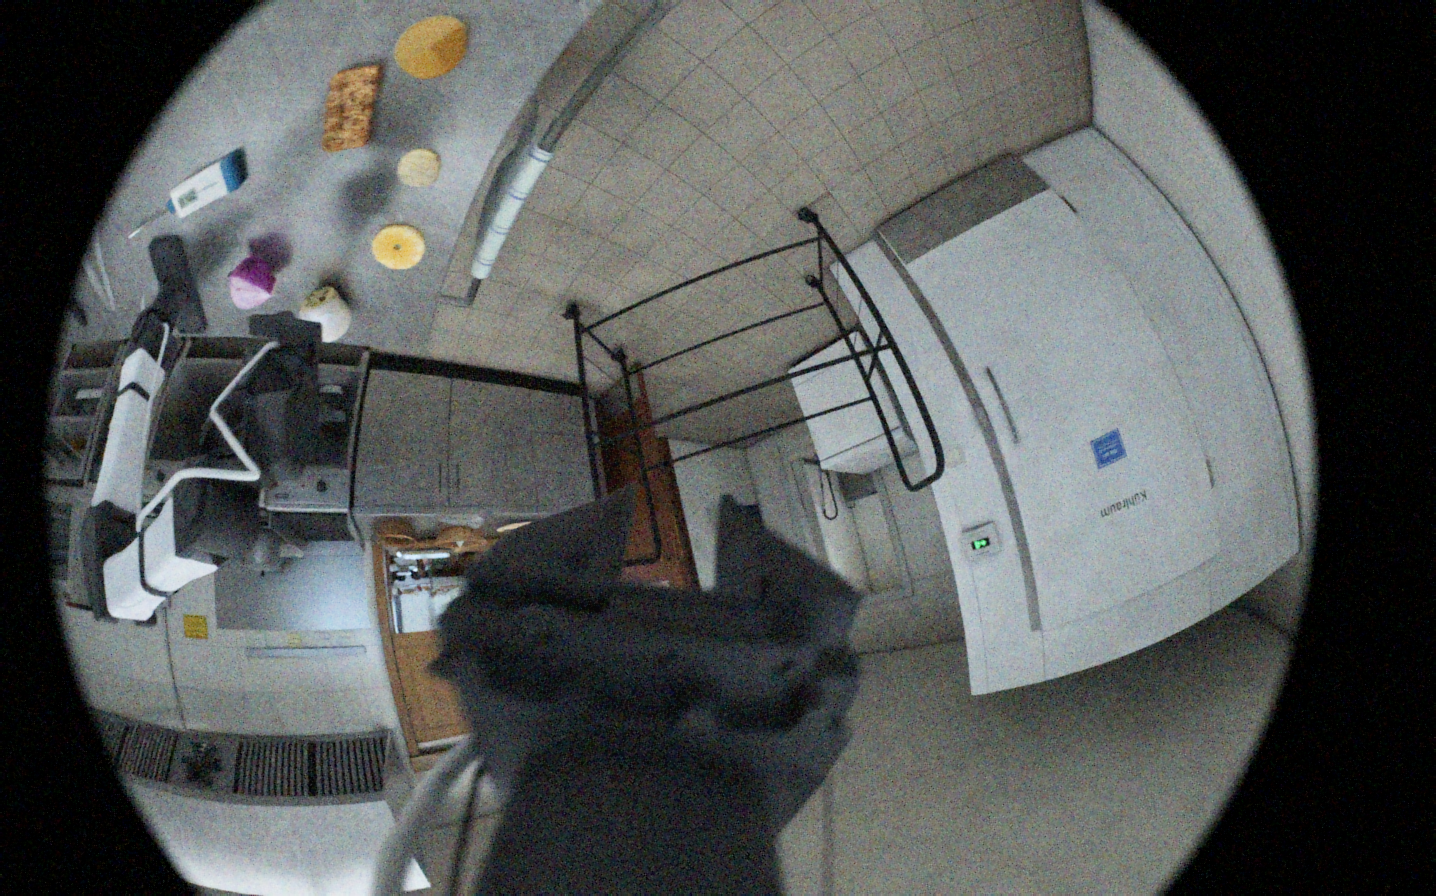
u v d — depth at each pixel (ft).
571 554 0.240
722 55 1.845
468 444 5.297
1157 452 1.602
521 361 6.221
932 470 4.219
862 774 4.303
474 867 2.720
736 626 0.191
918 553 9.467
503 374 6.320
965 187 3.114
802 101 2.389
